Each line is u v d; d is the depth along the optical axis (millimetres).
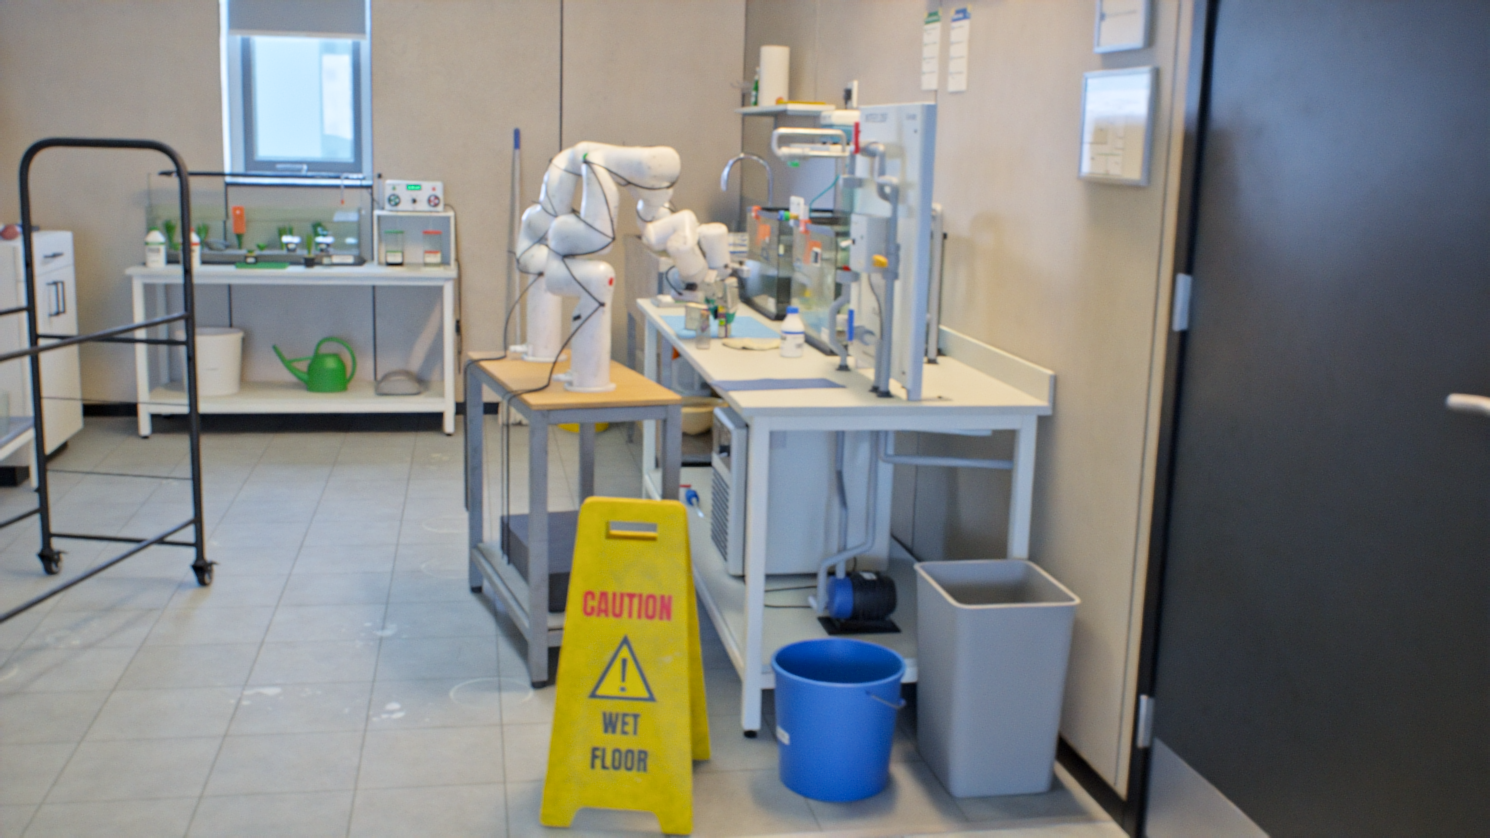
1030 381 3282
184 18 6258
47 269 5412
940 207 3642
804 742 2918
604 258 6793
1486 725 1824
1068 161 3103
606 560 2820
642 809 2776
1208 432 2523
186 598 4060
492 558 4011
